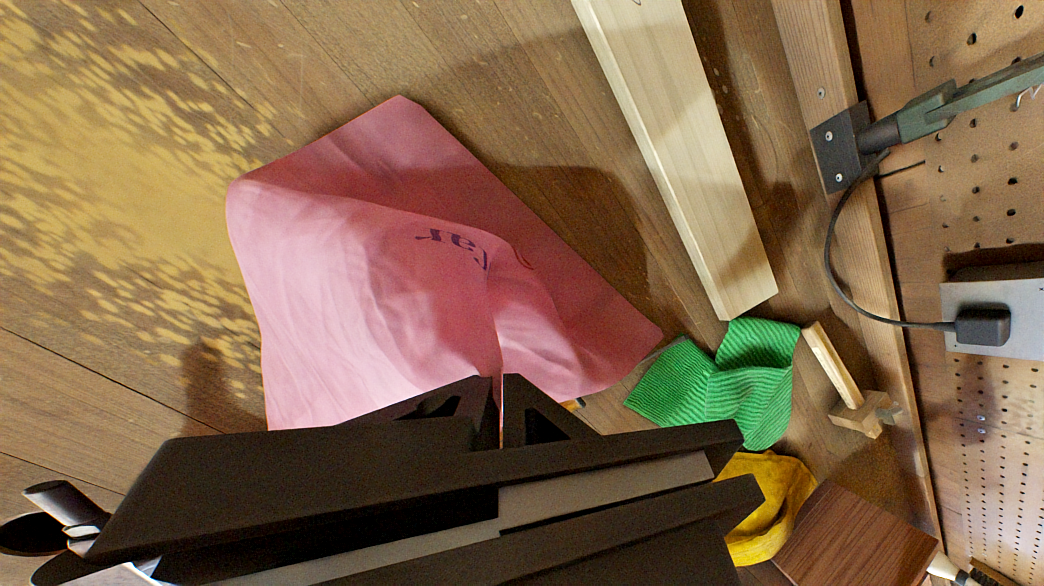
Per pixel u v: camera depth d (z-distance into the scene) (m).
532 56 0.179
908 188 0.325
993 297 0.280
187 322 0.137
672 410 0.278
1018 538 0.556
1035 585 0.620
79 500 0.119
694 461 0.074
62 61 0.111
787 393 0.364
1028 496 0.470
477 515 0.059
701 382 0.291
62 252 0.119
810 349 0.375
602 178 0.213
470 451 0.056
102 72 0.115
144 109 0.121
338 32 0.142
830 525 0.402
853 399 0.392
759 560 0.363
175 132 0.126
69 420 0.127
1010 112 0.226
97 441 0.132
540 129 0.189
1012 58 0.210
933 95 0.221
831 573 0.357
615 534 0.055
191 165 0.129
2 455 0.121
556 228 0.205
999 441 0.438
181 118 0.126
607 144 0.210
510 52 0.174
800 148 0.299
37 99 0.110
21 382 0.120
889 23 0.255
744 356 0.308
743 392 0.296
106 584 0.126
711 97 0.223
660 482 0.067
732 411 0.285
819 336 0.349
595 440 0.065
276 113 0.137
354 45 0.145
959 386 0.421
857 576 0.344
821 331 0.350
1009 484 0.481
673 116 0.212
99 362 0.128
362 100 0.150
